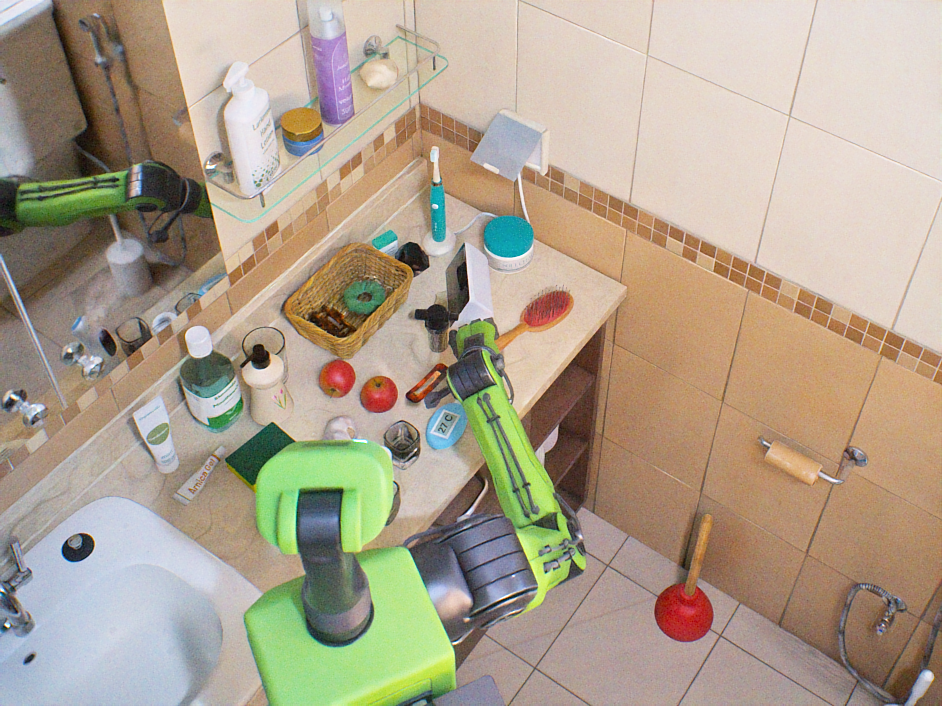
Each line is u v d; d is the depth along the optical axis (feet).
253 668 5.530
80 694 5.854
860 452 7.076
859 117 5.640
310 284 7.002
